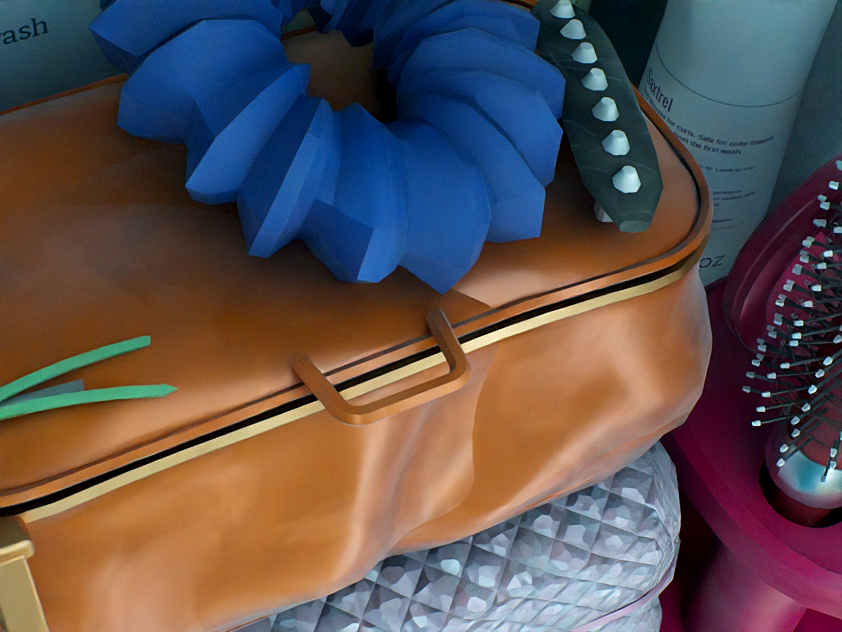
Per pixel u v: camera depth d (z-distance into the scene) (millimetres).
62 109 319
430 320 285
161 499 275
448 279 282
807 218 341
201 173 261
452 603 344
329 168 267
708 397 392
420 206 275
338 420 270
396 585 345
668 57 428
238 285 287
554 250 301
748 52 408
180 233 295
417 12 303
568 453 328
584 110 311
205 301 284
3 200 301
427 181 274
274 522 294
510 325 295
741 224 462
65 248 293
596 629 371
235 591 299
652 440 342
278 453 284
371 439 292
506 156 283
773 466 366
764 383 396
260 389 275
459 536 332
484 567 350
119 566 278
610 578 358
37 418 267
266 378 276
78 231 296
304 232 274
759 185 451
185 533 284
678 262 315
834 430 345
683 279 317
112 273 288
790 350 367
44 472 262
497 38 296
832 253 306
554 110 307
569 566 351
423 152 276
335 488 294
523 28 309
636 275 304
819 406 344
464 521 328
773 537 367
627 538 357
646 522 361
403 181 272
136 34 272
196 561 289
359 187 266
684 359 327
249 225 269
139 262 289
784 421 362
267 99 265
